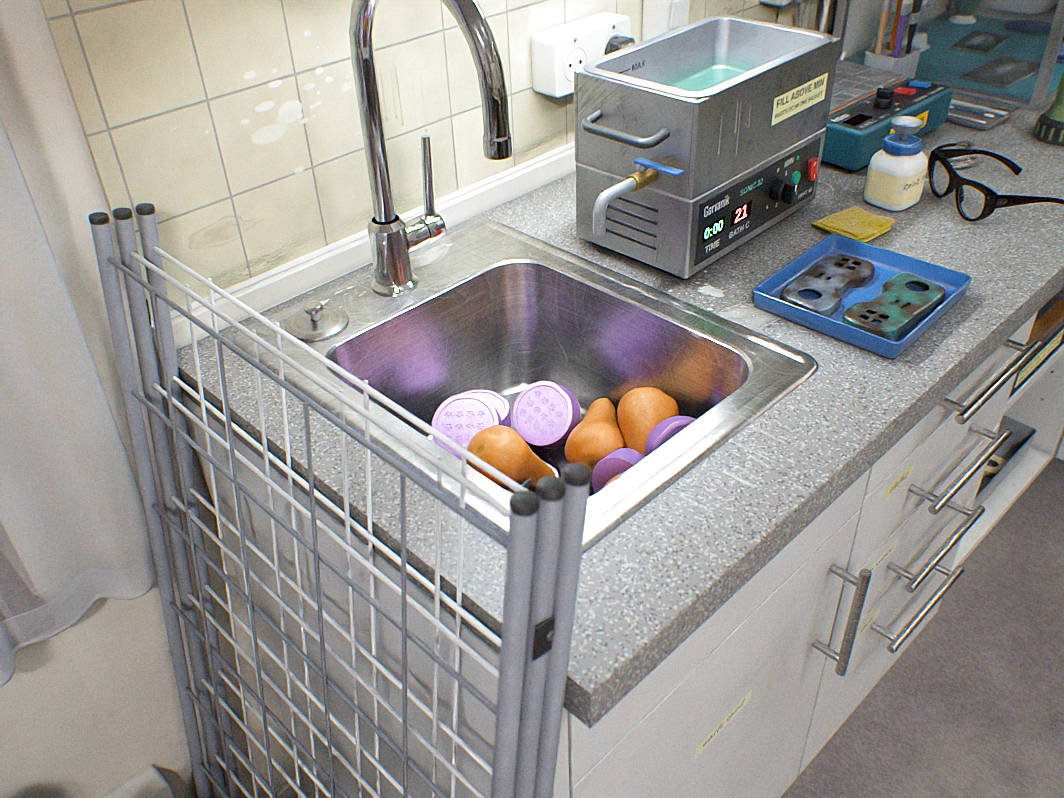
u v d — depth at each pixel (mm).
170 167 905
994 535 1893
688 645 817
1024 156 1286
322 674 793
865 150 1236
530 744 628
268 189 991
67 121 830
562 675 618
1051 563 1827
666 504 760
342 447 698
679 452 808
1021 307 986
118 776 1196
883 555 1158
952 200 1185
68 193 856
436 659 645
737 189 1024
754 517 744
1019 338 1195
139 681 1156
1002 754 1506
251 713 1327
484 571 709
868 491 1006
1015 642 1681
